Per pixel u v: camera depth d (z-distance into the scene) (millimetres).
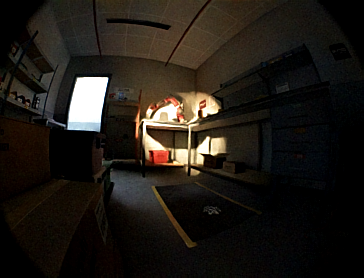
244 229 560
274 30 915
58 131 369
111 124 2300
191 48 2270
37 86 776
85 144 460
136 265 302
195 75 3157
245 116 1320
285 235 379
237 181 1123
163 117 2271
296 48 727
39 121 1050
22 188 84
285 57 780
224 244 459
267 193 1053
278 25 812
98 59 2094
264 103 824
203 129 2630
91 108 3043
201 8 1084
